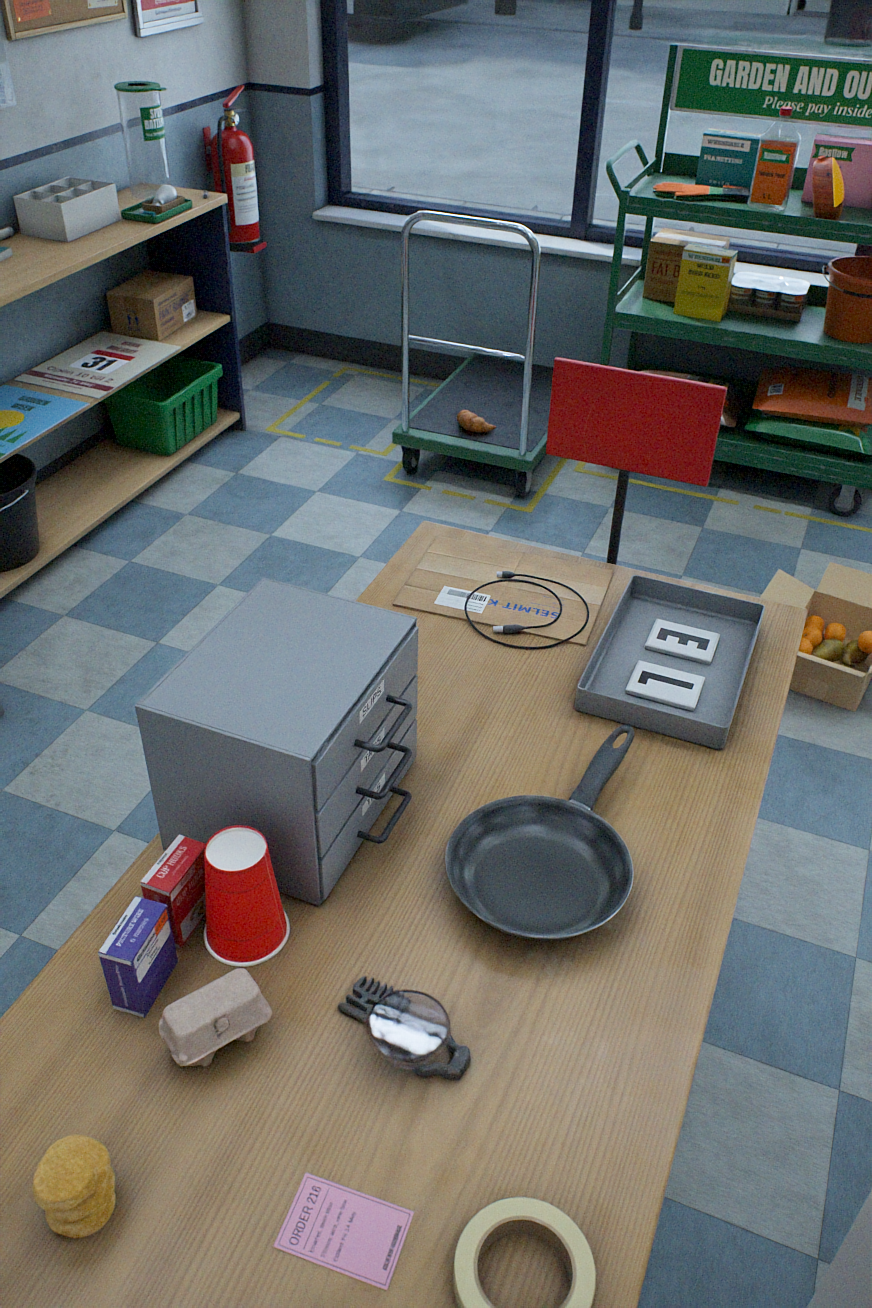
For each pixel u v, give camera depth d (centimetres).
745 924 212.4
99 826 229.8
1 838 226.6
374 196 405.5
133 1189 91.6
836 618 287.3
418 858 121.8
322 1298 85.1
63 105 304.5
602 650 152.2
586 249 370.0
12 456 298.1
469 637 155.5
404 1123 96.8
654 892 118.5
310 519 333.9
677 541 327.7
